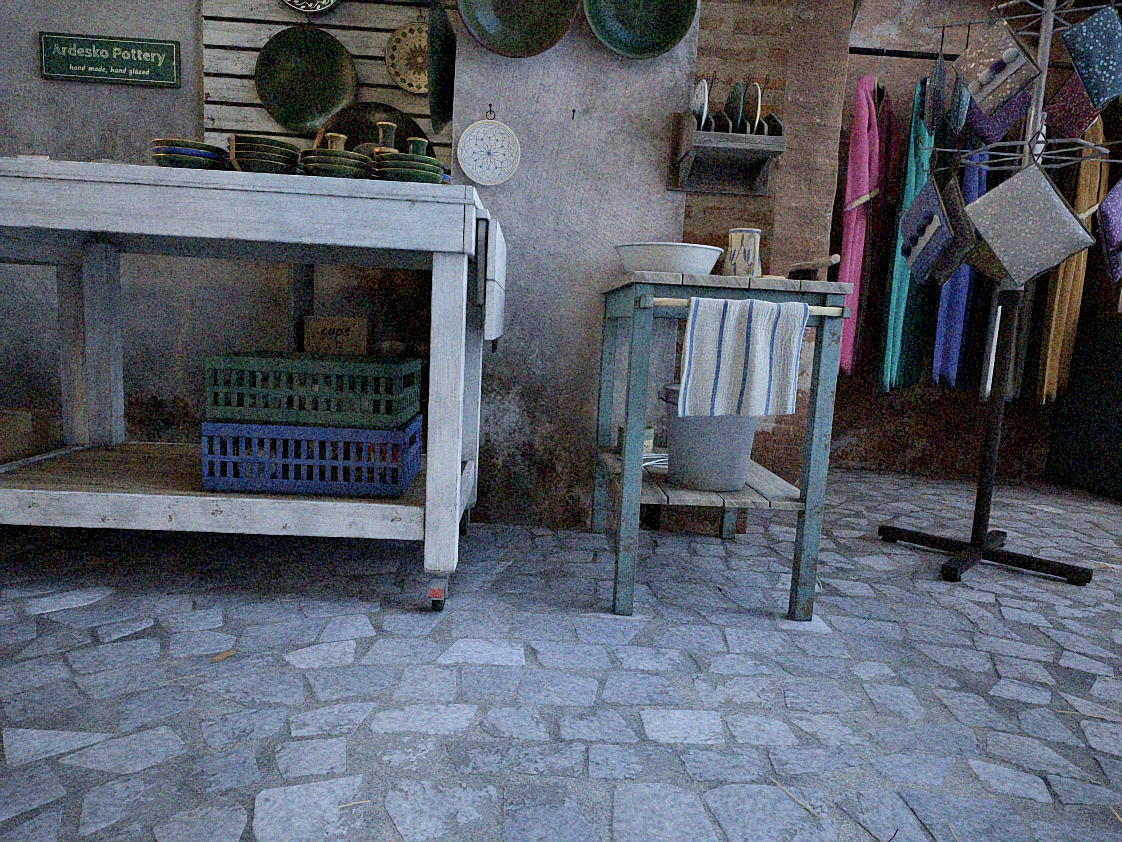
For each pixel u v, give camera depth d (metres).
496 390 2.160
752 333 1.422
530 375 2.157
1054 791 1.027
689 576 1.839
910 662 1.417
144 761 0.984
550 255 2.113
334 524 1.503
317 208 1.397
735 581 1.817
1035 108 1.924
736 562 1.968
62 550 1.784
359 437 1.553
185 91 2.538
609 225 2.108
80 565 1.692
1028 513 2.749
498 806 0.934
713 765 1.042
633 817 0.924
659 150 2.086
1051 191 1.733
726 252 2.137
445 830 0.883
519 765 1.020
